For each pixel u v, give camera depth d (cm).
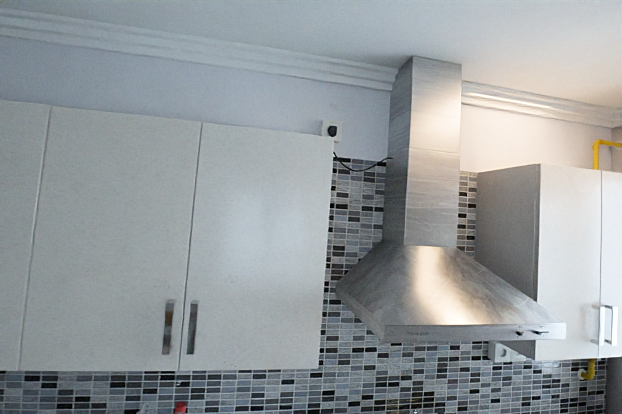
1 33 109.0
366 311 94.9
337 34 110.1
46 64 113.1
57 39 112.5
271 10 99.2
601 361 152.3
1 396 104.6
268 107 127.7
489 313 91.2
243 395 119.8
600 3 83.6
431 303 91.1
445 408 135.1
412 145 117.2
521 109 148.6
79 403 109.1
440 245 116.8
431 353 135.2
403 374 132.3
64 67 114.2
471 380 138.2
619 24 91.3
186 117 121.5
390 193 129.0
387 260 113.0
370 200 133.7
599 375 151.7
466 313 89.8
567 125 155.9
